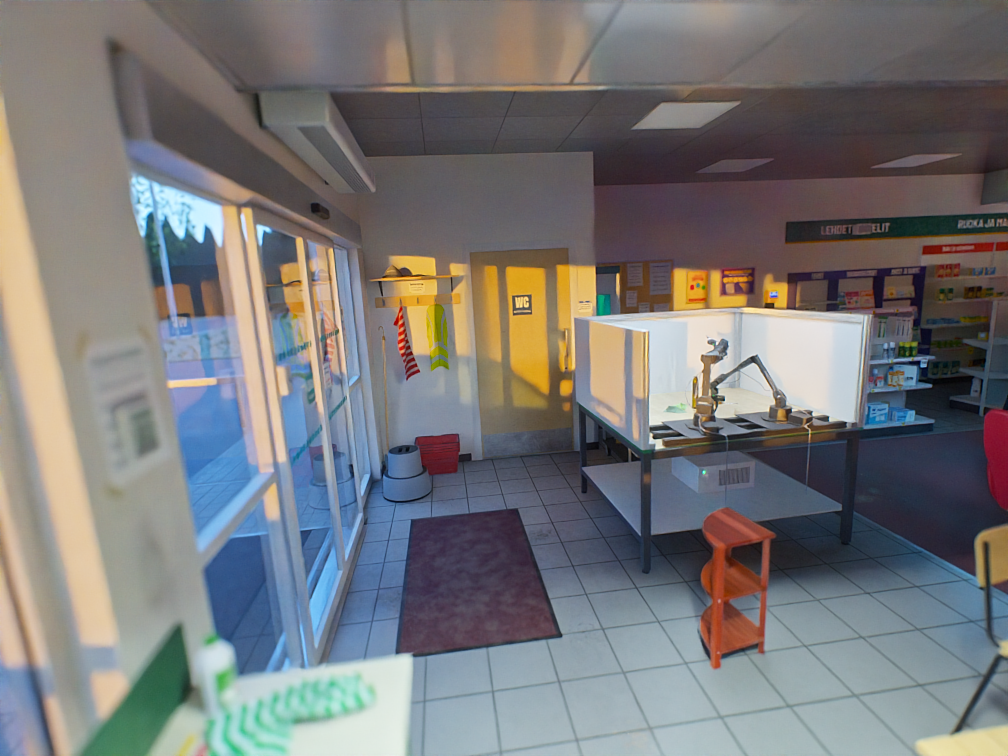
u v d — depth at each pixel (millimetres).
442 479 4725
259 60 1636
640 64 1823
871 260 7262
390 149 4352
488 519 3863
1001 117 4361
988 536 1782
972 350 7310
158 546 1162
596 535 3548
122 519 1044
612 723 2047
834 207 7048
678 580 2978
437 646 2529
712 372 4299
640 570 3099
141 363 1147
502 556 3330
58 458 924
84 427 955
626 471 4063
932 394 6804
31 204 869
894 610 2624
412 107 3365
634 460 4530
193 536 1319
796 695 2135
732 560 2526
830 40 1710
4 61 835
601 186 6596
